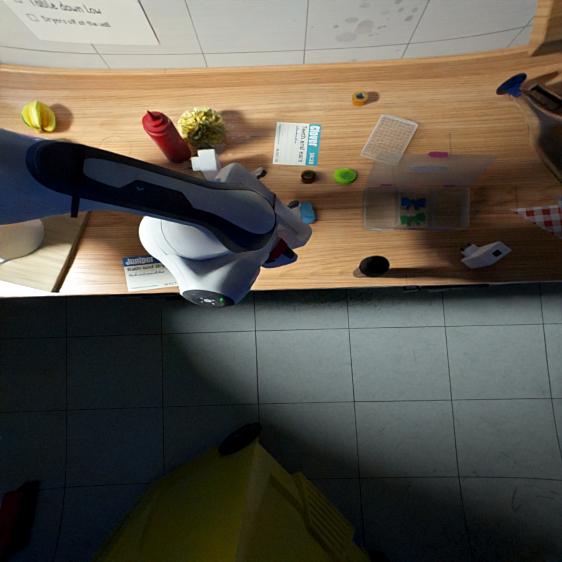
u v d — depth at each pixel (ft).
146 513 4.677
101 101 3.126
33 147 1.109
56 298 6.010
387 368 5.861
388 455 5.781
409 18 2.570
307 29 2.599
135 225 3.058
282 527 3.899
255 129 3.092
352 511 5.739
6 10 2.560
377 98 3.093
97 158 1.181
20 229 2.809
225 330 5.937
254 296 5.963
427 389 5.833
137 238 3.051
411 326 5.896
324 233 3.030
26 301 6.014
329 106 3.095
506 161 3.044
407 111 3.082
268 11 2.456
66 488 5.825
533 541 5.689
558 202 3.002
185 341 5.935
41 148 1.103
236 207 1.449
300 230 2.329
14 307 6.011
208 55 2.814
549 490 5.721
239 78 3.003
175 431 5.852
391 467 5.769
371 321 5.910
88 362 5.939
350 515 5.736
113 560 3.993
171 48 2.742
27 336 5.979
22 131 3.120
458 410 5.806
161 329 5.953
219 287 1.715
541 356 5.838
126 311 5.980
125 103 3.122
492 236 3.008
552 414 5.783
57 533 5.791
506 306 5.894
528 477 5.734
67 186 1.123
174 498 4.785
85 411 5.892
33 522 5.806
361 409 5.829
